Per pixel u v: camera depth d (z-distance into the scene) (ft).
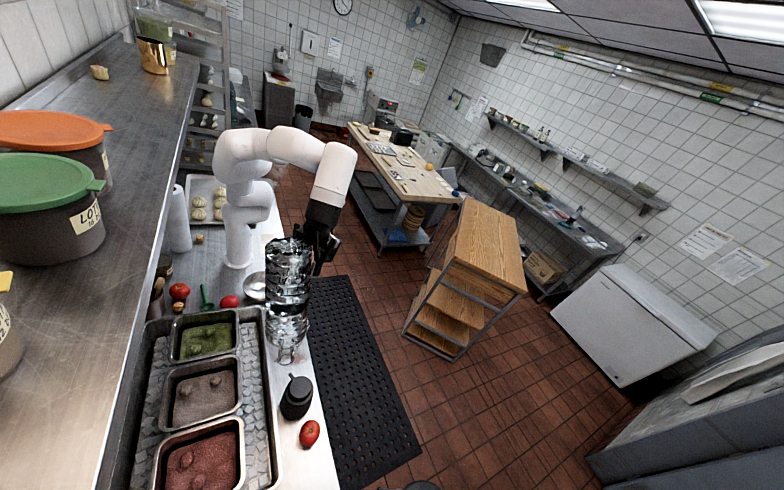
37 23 2.062
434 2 14.959
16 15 1.858
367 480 4.742
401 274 9.249
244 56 13.232
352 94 16.531
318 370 5.875
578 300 9.292
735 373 5.142
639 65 8.998
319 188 1.827
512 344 8.472
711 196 7.872
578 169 10.863
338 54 14.774
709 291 7.966
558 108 11.446
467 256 5.511
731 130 7.519
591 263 10.577
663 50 7.952
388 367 6.507
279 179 11.250
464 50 15.861
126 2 3.946
